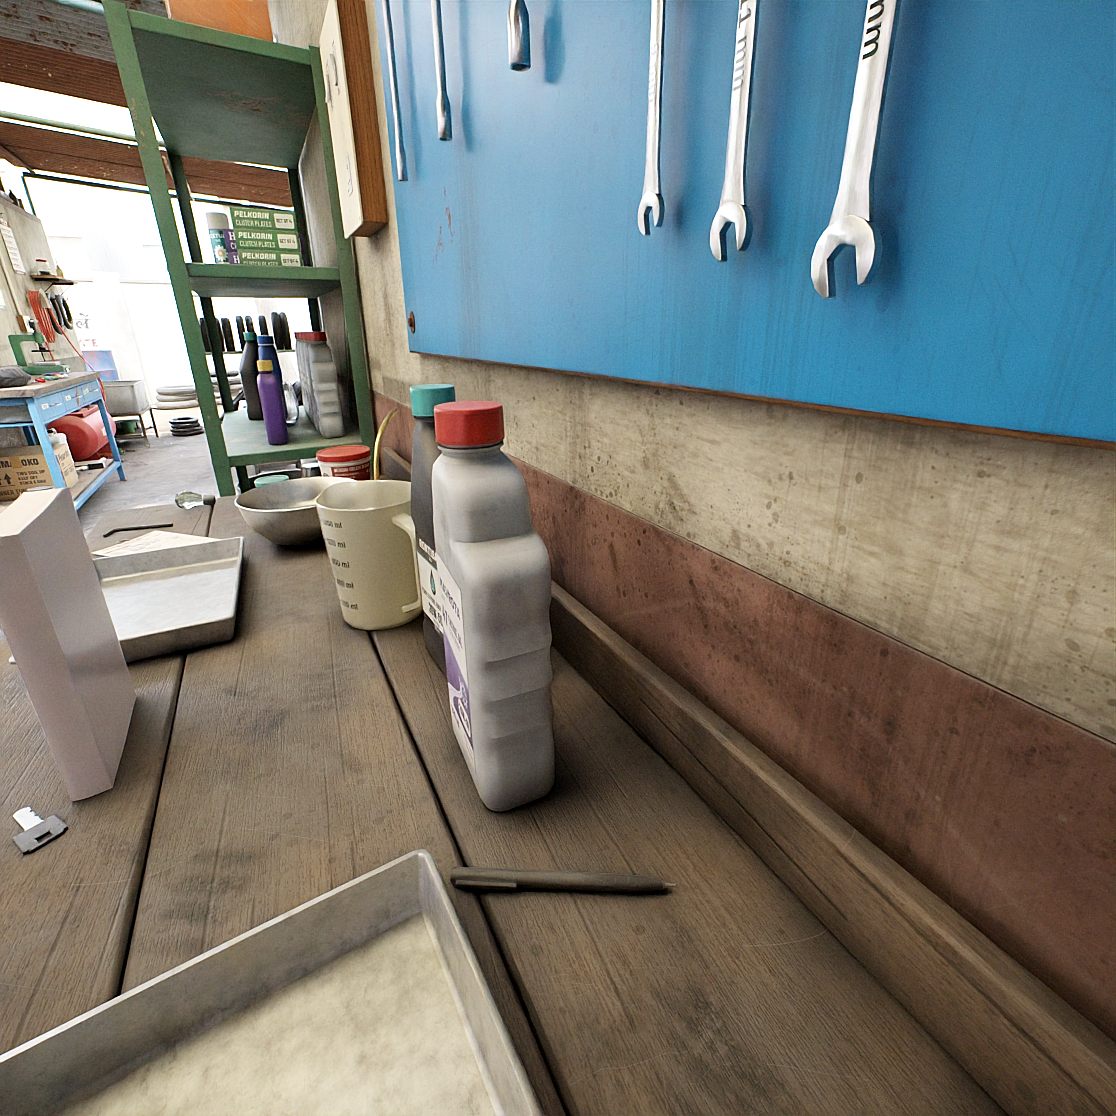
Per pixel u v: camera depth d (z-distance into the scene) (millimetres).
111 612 672
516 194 512
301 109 1394
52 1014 280
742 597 367
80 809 398
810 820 308
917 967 263
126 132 4701
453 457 368
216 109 1395
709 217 313
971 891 263
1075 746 217
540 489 618
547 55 429
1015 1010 227
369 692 523
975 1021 242
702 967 294
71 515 448
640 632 485
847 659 302
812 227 258
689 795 403
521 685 362
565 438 546
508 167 517
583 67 391
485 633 344
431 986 286
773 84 264
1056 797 226
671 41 315
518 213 515
